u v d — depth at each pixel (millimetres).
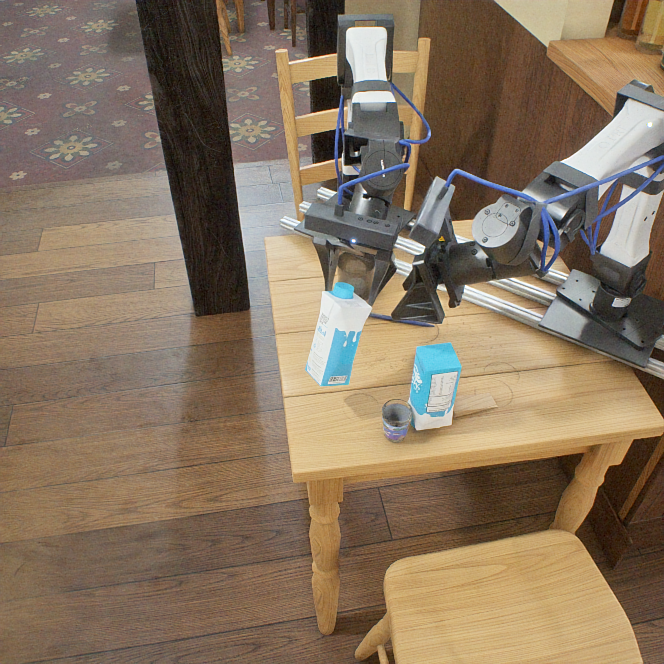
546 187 832
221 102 1828
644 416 1083
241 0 4263
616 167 851
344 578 1655
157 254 2627
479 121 2191
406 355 1187
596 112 1496
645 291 1402
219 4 3945
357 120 944
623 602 1600
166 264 2580
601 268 1129
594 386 1132
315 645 1535
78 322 2342
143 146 3270
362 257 1385
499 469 1888
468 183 2368
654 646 1521
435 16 2474
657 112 852
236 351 2235
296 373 1157
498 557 1208
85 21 4621
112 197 2933
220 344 2259
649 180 875
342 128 1207
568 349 1196
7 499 1818
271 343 2262
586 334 1186
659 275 1347
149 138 3330
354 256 1398
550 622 1119
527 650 1086
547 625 1116
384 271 943
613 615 1126
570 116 1612
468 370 1160
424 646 1093
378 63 1011
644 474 1488
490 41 2016
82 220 2804
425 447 1042
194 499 1821
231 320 2346
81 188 2991
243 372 2165
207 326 2324
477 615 1130
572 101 1593
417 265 839
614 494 1630
